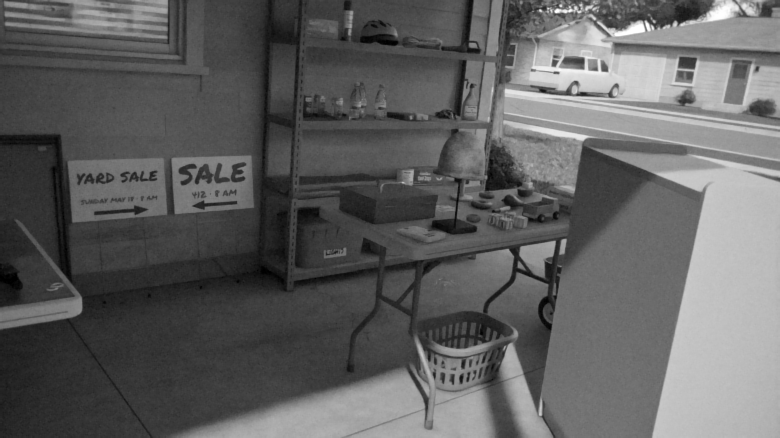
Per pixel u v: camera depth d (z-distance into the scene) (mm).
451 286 4028
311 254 3775
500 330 2974
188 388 2604
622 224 2024
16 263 1691
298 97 3419
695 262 1652
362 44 3582
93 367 2694
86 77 3120
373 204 2377
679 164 2091
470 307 3719
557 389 2459
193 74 3433
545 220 2698
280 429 2388
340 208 2544
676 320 1696
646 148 2382
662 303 1768
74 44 3089
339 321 3366
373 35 3733
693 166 2075
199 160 3554
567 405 2358
